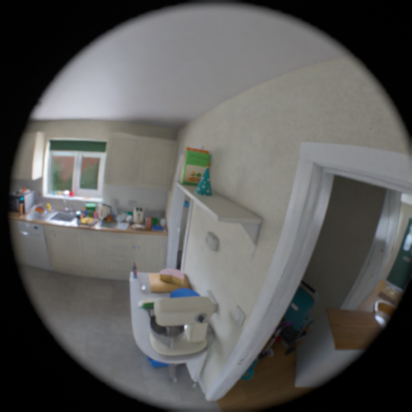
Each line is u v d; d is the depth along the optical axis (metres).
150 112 1.720
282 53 0.448
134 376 1.038
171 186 2.598
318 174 0.507
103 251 2.206
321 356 1.039
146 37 0.422
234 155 0.979
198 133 1.647
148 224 2.382
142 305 1.061
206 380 1.042
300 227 0.541
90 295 1.904
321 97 0.447
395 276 3.016
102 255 2.213
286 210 0.608
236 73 0.704
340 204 1.943
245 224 0.704
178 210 2.391
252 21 0.310
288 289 0.600
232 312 0.853
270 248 0.665
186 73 0.769
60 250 1.923
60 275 1.966
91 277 2.263
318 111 0.468
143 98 1.235
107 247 2.218
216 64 0.643
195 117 1.782
